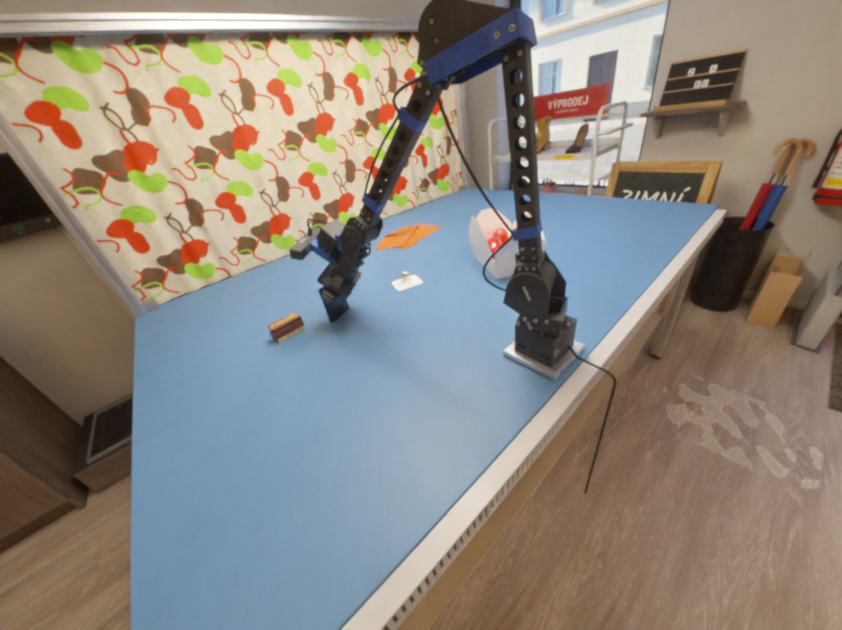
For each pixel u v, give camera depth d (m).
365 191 0.605
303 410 0.598
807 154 1.407
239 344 0.837
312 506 0.439
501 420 0.511
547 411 0.515
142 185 1.043
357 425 0.548
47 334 1.430
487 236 1.065
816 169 1.421
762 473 1.040
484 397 0.557
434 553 0.371
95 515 1.290
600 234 1.082
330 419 0.569
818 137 1.375
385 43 1.408
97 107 0.919
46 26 0.777
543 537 0.992
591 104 1.936
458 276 0.977
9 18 0.737
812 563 0.831
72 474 1.361
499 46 0.363
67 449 1.421
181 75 1.011
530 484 0.918
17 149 0.817
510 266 0.900
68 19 0.797
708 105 1.479
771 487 1.001
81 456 1.375
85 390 1.586
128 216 1.041
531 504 1.080
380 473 0.465
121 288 1.054
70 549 1.181
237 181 1.213
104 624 0.962
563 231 1.157
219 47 1.052
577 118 2.027
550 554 0.952
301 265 1.284
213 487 0.487
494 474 0.441
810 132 1.386
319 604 0.344
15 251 1.286
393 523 0.404
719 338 1.593
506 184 2.854
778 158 1.496
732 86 1.450
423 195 1.842
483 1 2.179
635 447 1.190
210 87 1.070
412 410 0.557
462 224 1.410
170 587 0.378
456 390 0.581
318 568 0.373
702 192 1.539
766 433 1.150
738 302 1.734
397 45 1.452
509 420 0.509
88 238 0.957
